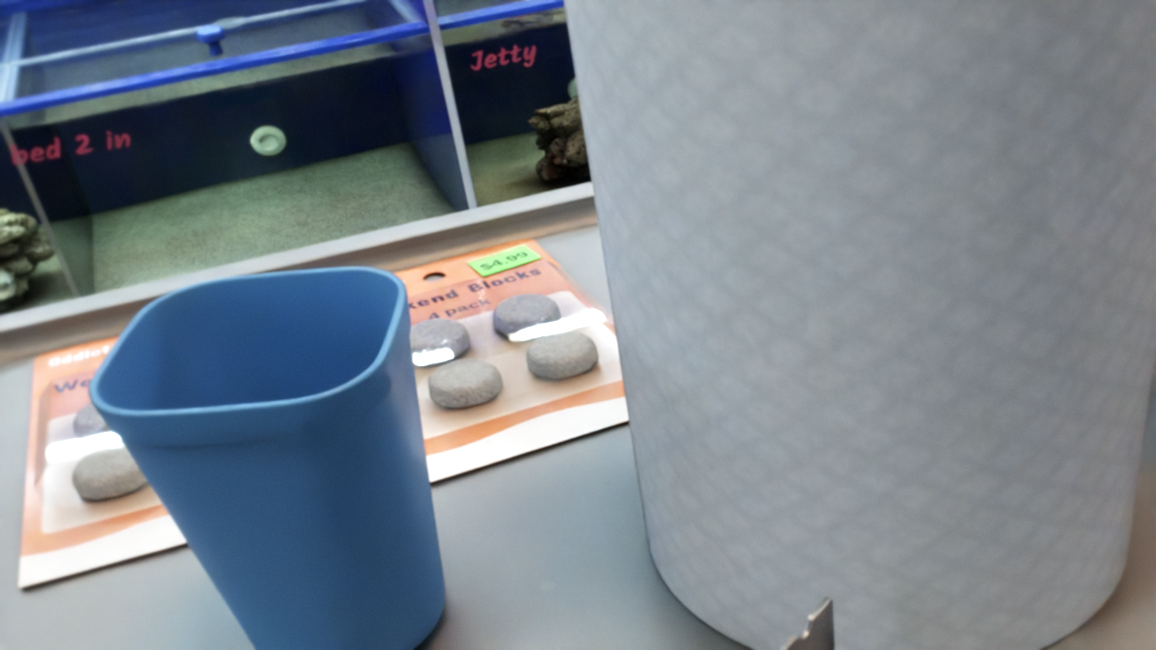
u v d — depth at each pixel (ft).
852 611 0.951
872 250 0.771
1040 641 0.987
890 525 0.895
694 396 0.909
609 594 1.107
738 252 0.806
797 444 0.875
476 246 1.747
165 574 1.200
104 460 1.320
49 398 1.507
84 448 1.401
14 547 1.265
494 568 1.154
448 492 1.264
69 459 1.384
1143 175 0.794
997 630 0.962
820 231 0.772
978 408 0.837
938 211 0.752
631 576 1.124
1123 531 1.008
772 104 0.734
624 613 1.084
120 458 1.320
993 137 0.727
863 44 0.698
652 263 0.871
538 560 1.157
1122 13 0.713
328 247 1.718
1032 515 0.905
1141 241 0.827
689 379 0.903
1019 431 0.856
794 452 0.881
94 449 1.397
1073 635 1.005
